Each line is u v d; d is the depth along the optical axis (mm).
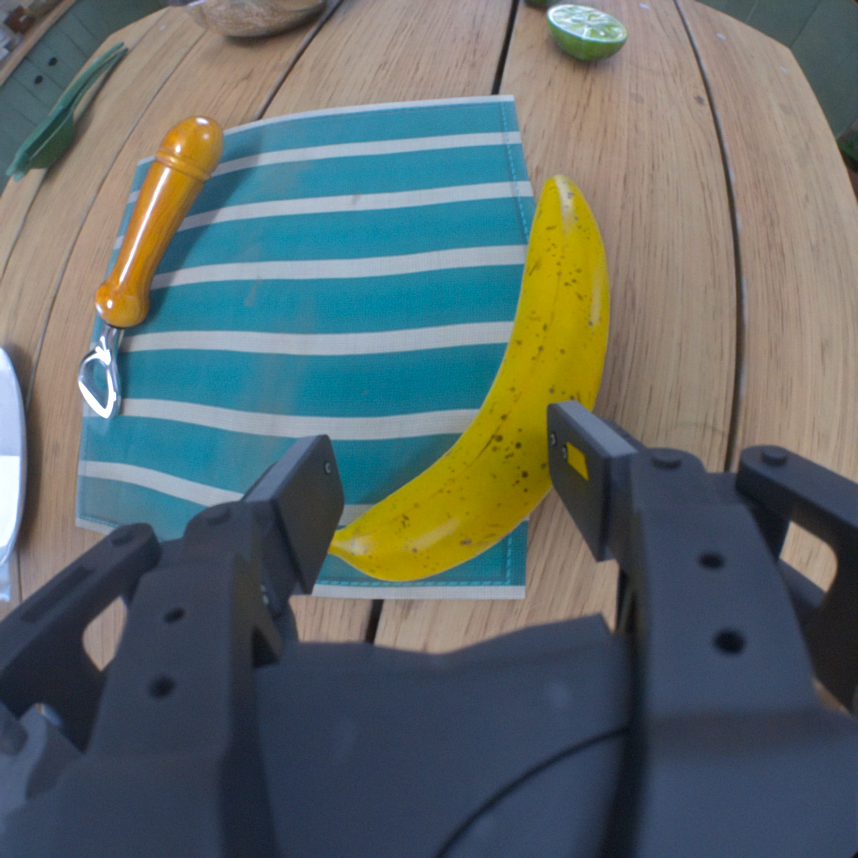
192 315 166
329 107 169
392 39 170
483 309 150
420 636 146
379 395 153
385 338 154
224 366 162
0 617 181
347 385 154
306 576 72
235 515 59
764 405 135
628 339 145
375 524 121
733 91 144
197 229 170
